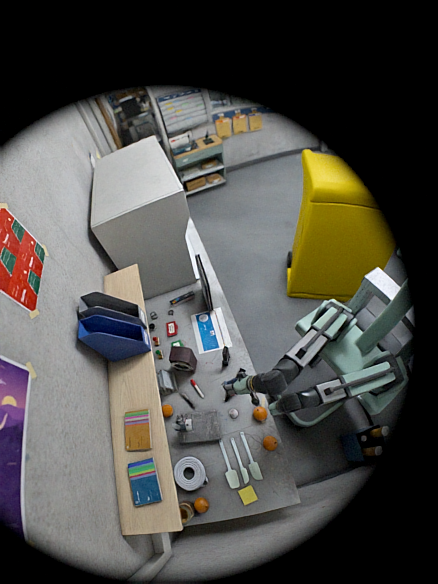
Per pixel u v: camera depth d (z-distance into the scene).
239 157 3.646
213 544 0.943
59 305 0.812
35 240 0.764
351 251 1.629
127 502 0.751
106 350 0.931
